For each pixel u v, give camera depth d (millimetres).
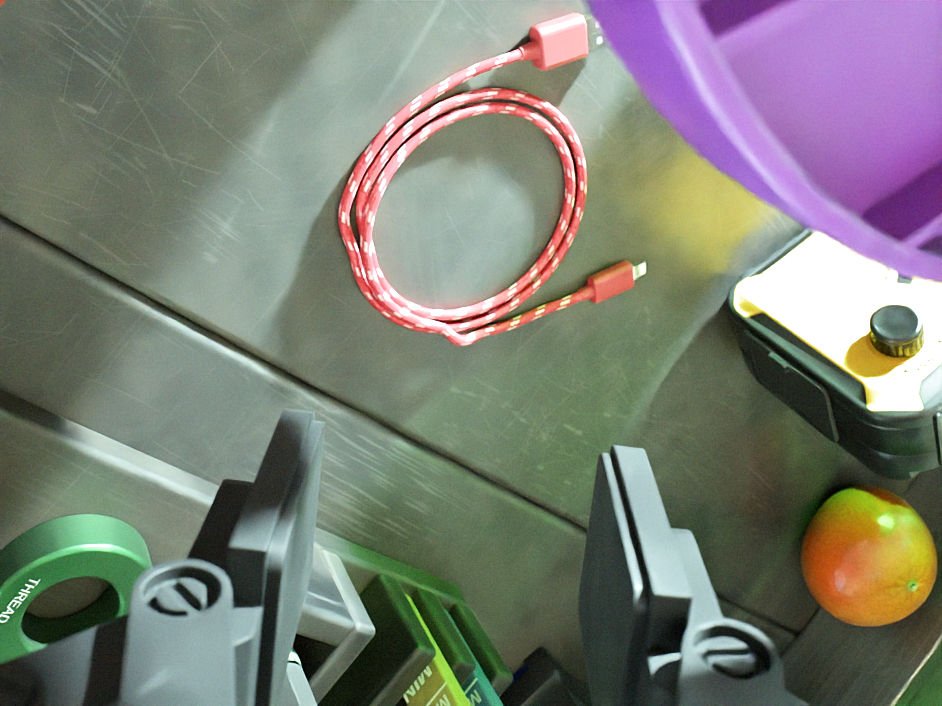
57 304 277
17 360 275
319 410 329
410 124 313
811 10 82
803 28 82
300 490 137
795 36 82
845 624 509
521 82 332
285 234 305
